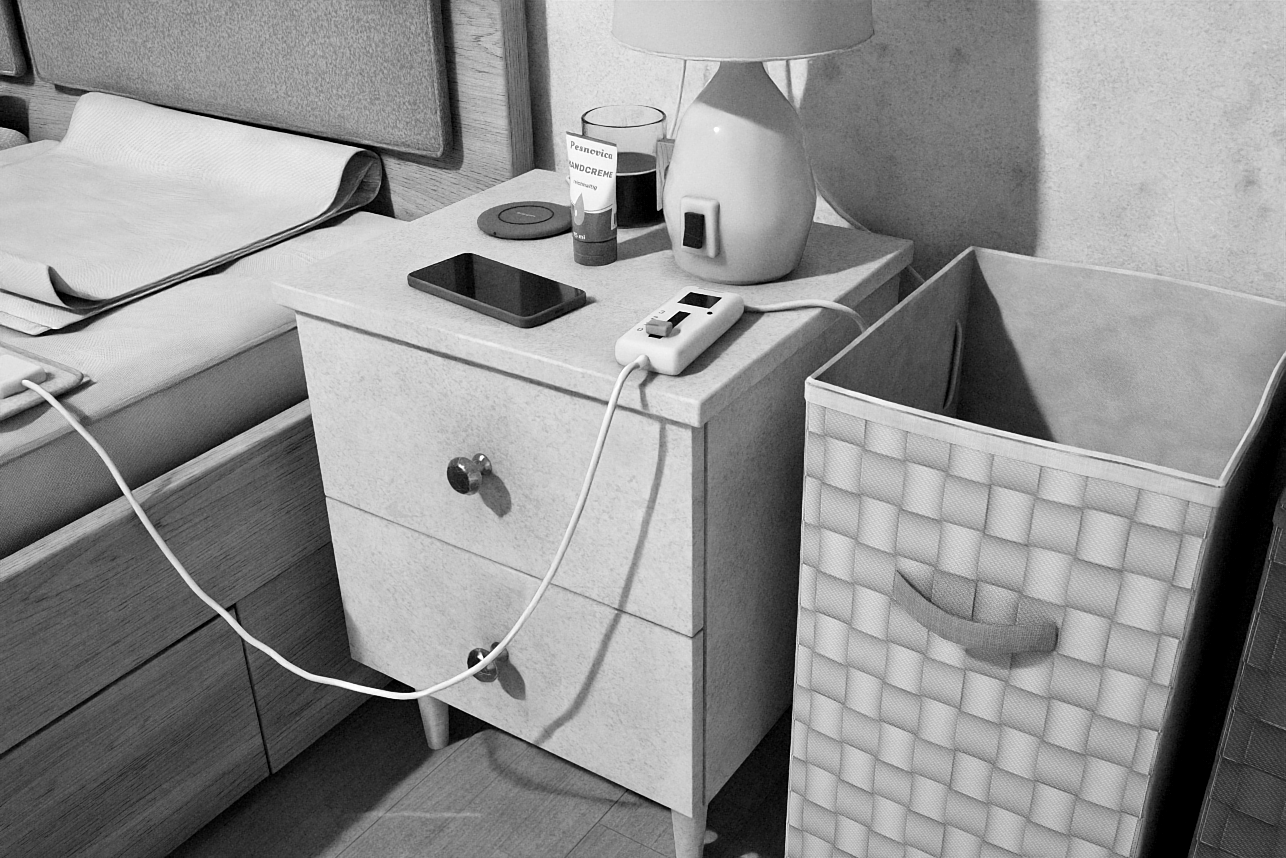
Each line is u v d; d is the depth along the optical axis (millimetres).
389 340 1073
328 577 1320
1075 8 1064
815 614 1014
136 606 1119
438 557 1160
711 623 1037
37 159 1648
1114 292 1104
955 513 900
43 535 1074
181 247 1363
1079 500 842
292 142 1509
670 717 1073
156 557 1124
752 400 996
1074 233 1143
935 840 1039
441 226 1227
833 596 995
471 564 1137
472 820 1306
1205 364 1087
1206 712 1122
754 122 1024
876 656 993
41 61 1756
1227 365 1076
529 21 1380
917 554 931
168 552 1104
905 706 996
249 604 1234
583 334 1001
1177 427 1124
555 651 1122
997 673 935
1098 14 1056
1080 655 889
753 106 1026
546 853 1266
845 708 1035
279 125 1540
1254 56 1004
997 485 872
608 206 1102
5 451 1035
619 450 976
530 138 1415
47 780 1086
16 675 1034
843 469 938
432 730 1383
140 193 1531
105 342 1178
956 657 949
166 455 1161
